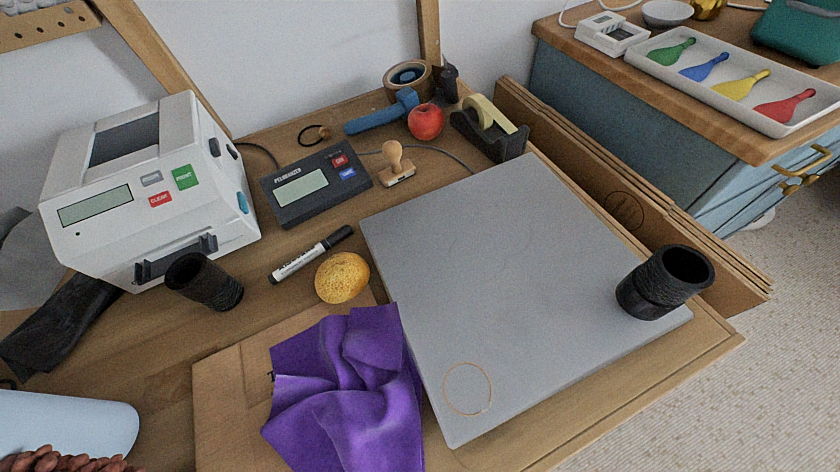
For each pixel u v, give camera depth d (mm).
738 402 1020
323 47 613
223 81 581
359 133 595
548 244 398
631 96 628
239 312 424
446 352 336
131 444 335
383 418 300
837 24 509
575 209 425
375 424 298
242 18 526
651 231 554
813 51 543
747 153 487
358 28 616
